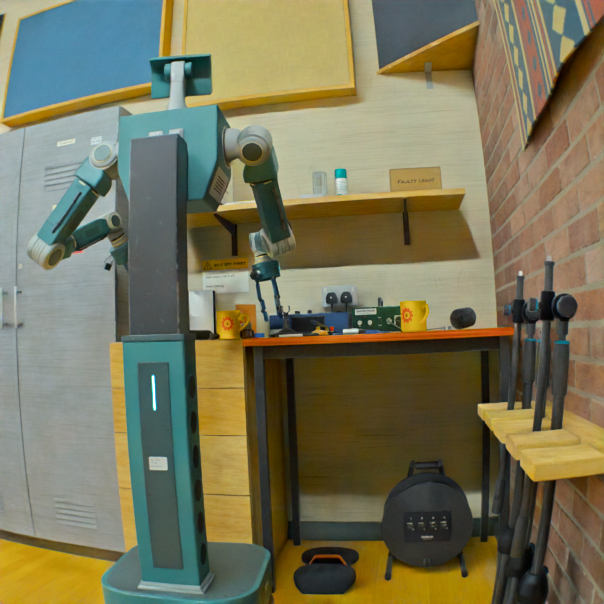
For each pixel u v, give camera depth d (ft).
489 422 4.182
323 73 7.785
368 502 7.662
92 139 6.971
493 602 4.425
